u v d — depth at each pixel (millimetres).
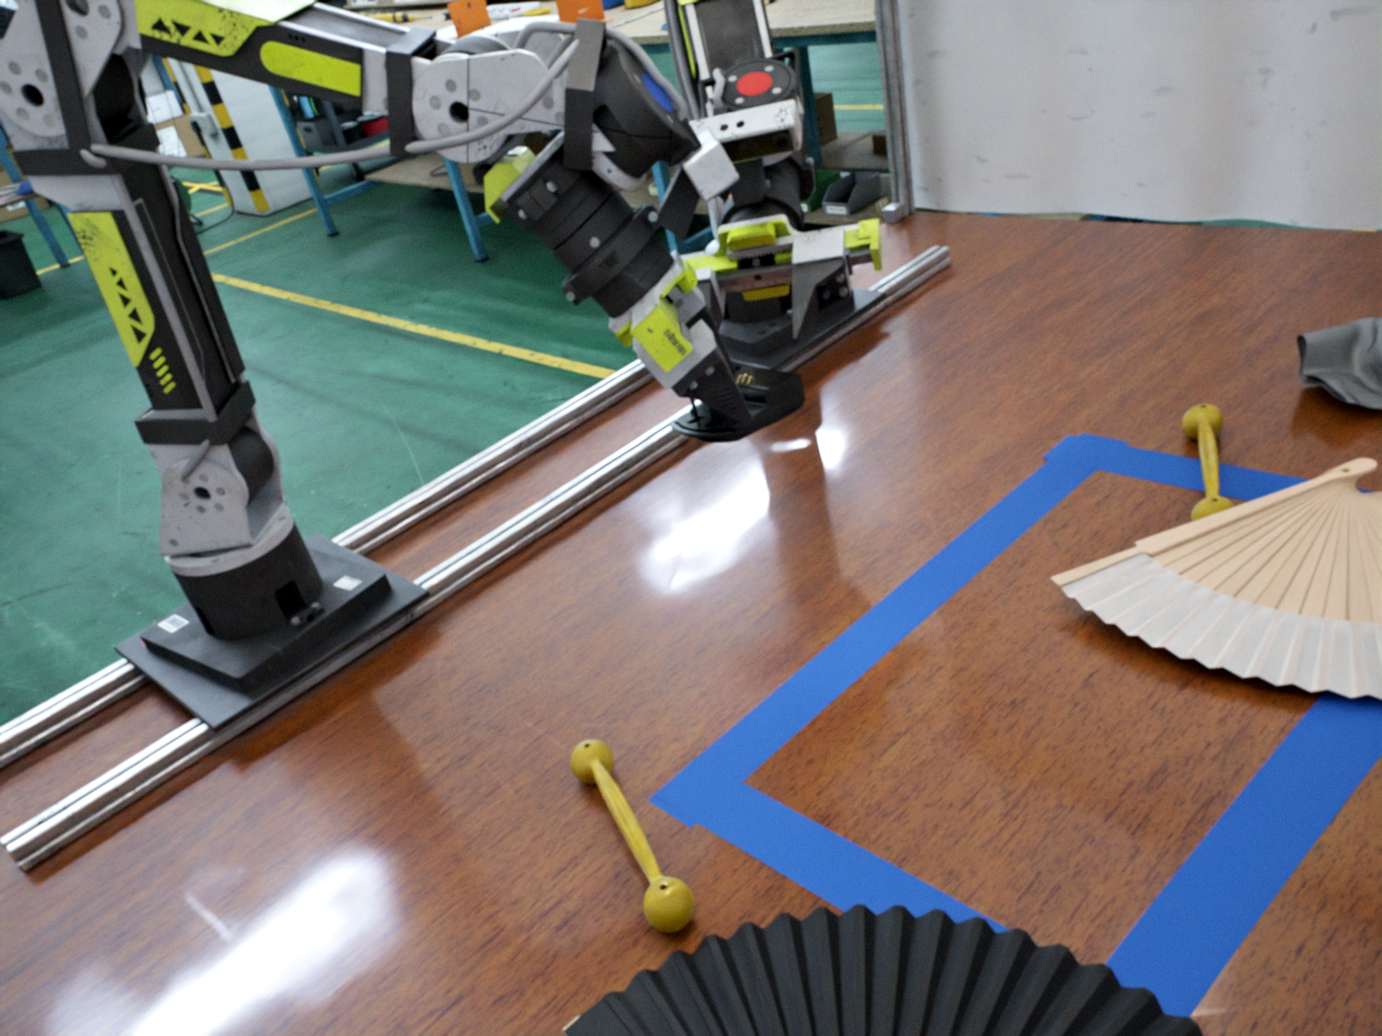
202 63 693
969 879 629
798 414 1120
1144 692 716
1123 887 607
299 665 893
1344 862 596
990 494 932
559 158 708
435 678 887
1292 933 570
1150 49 1231
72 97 706
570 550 1001
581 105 677
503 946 659
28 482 3778
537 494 1099
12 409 4391
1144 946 577
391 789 791
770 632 843
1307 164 1180
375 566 996
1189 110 1232
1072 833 640
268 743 865
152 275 758
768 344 1191
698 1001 595
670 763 752
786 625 846
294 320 4638
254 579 892
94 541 3323
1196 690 709
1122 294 1178
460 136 685
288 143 6144
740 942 622
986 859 637
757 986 596
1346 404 929
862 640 813
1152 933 582
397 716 858
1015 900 612
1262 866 602
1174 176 1273
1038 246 1328
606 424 1194
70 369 4659
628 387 1239
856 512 952
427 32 721
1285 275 1131
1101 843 631
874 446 1036
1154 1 1207
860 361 1186
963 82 1389
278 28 677
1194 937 577
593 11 3797
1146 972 566
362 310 4571
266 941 704
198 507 865
